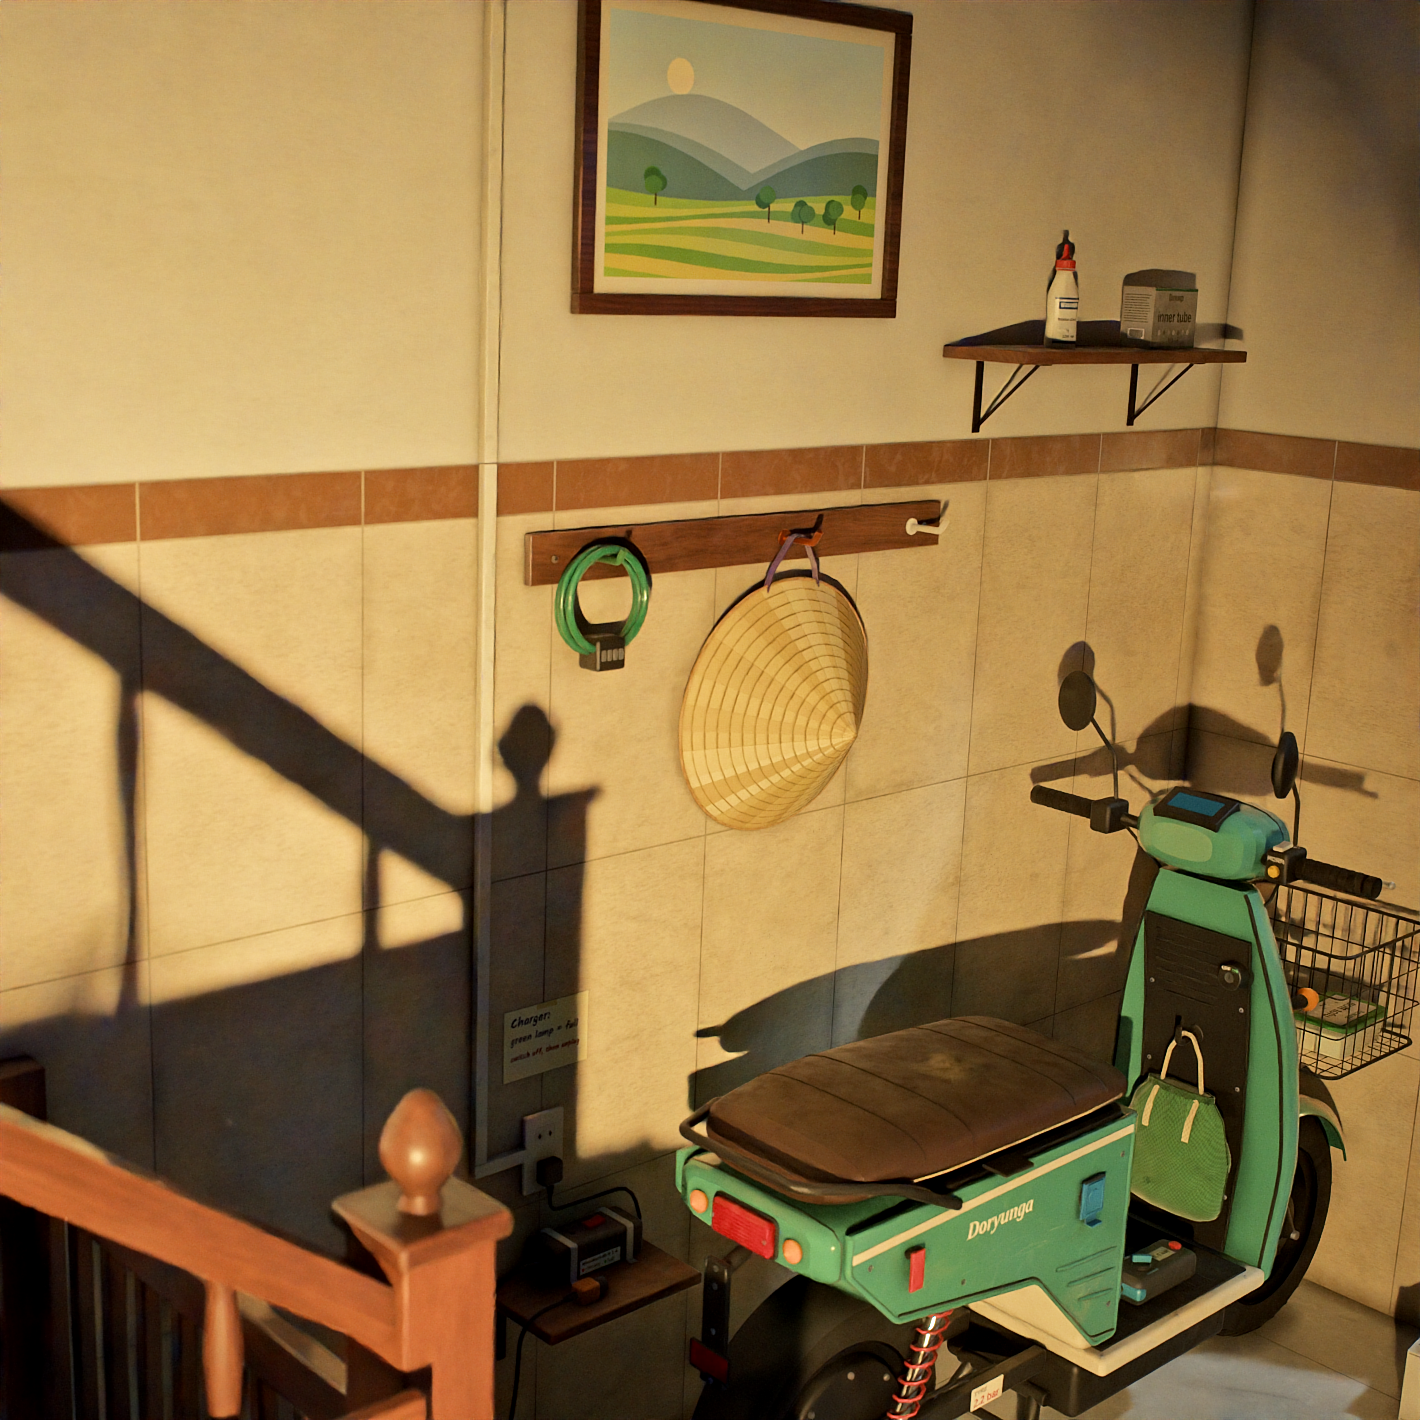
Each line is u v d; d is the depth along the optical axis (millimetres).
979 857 3451
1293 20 3476
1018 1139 2704
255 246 2301
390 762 2567
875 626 3153
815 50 2824
